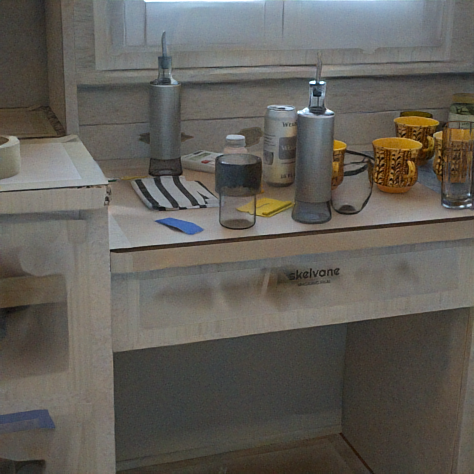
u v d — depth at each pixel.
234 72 1.944
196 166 1.856
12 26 1.803
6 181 1.311
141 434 2.179
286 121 1.711
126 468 2.179
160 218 1.553
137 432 2.174
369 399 2.193
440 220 1.589
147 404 2.159
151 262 1.428
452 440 1.827
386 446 2.123
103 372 1.434
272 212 1.583
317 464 2.225
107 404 1.455
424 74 2.102
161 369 2.141
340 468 2.210
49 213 1.324
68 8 1.527
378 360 2.127
